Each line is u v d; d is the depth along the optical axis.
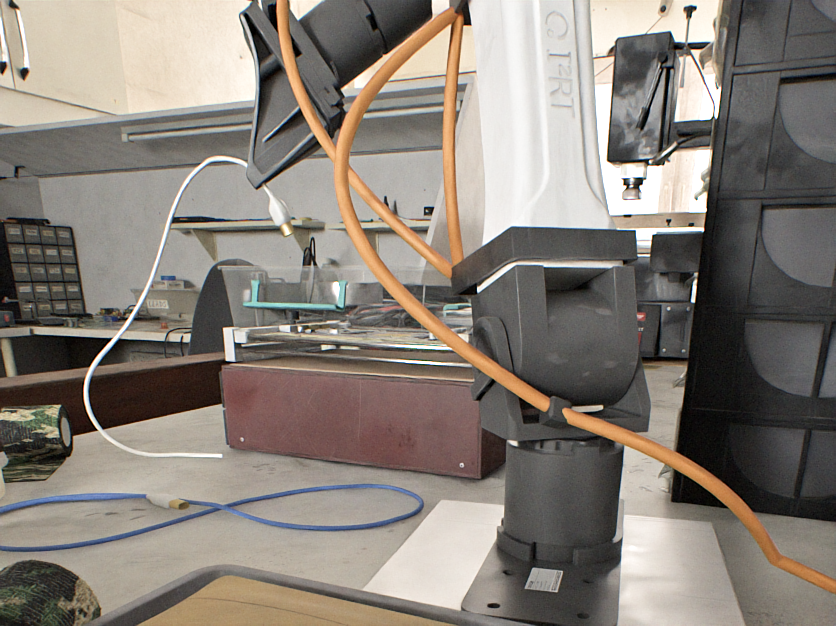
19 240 2.826
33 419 0.657
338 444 0.661
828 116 0.500
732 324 0.506
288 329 0.730
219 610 0.257
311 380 0.652
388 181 2.375
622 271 0.355
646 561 0.397
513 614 0.311
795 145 0.459
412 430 0.624
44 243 2.957
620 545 0.379
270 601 0.270
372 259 0.331
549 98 0.341
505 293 0.351
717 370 0.519
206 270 2.789
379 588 0.360
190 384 1.036
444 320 0.921
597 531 0.365
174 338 2.223
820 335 0.600
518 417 0.344
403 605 0.292
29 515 0.522
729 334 0.509
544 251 0.339
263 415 0.687
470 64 4.853
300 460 0.684
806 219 0.524
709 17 4.223
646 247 1.883
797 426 0.509
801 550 0.464
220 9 3.819
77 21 2.755
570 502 0.356
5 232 2.743
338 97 0.562
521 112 0.341
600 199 0.354
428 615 0.288
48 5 2.643
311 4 4.489
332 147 0.411
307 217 2.428
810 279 0.535
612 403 0.387
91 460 0.679
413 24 0.580
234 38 3.940
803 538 0.486
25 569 0.294
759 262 0.487
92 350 3.177
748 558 0.450
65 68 2.738
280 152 0.590
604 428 0.333
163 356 2.965
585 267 0.352
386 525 0.506
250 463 0.672
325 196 2.485
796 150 0.459
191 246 2.783
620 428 0.333
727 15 0.462
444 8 4.762
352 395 0.639
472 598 0.326
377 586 0.362
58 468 0.650
